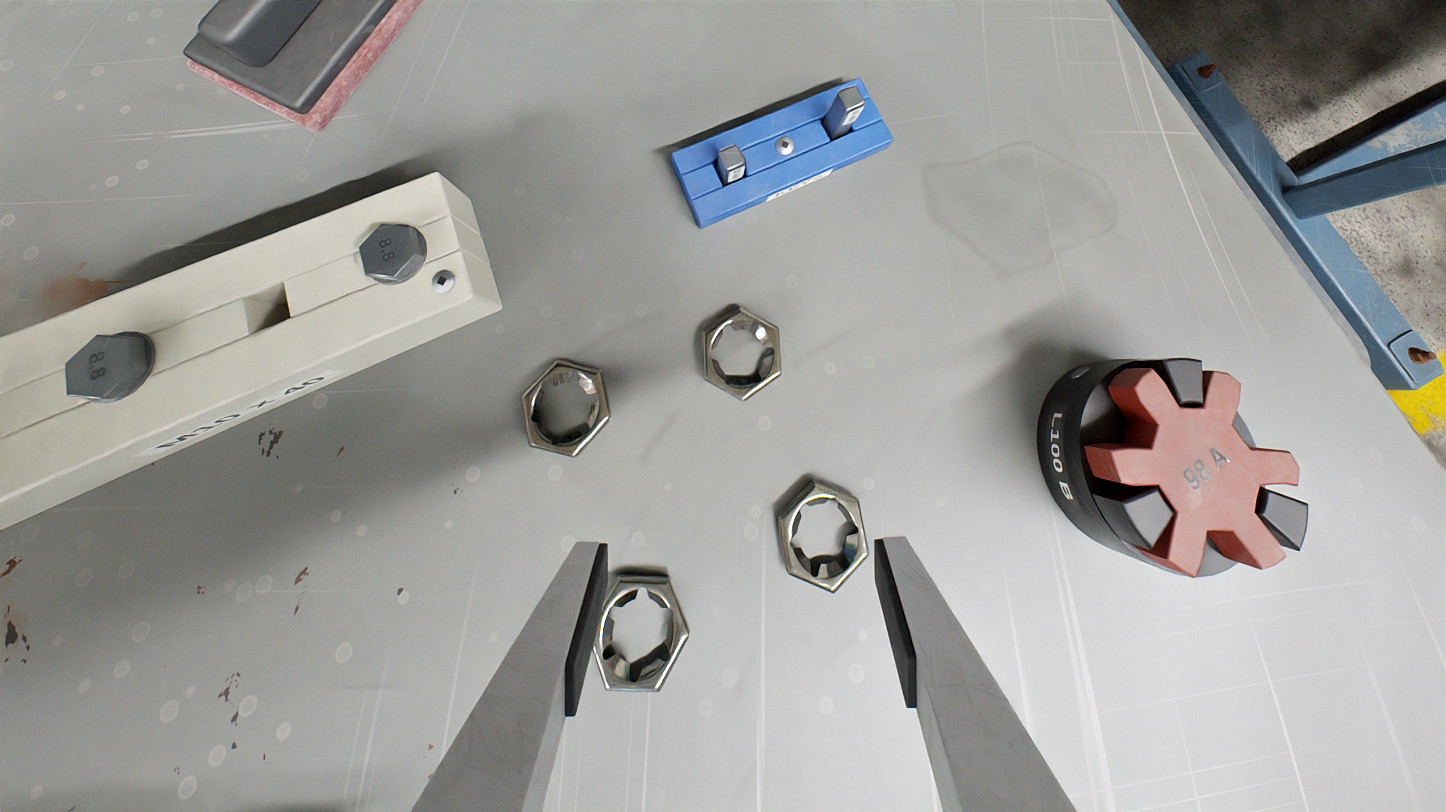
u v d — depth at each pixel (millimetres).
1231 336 301
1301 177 1246
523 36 330
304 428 258
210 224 284
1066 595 257
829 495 258
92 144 293
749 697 237
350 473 253
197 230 282
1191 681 250
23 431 215
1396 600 267
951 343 290
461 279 244
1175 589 261
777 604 248
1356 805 241
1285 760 244
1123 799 236
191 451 252
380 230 240
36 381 221
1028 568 260
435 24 328
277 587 238
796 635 245
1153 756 241
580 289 286
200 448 253
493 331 277
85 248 276
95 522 242
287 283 238
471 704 230
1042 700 244
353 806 219
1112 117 339
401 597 240
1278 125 1364
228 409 231
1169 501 227
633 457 263
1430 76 1441
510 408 266
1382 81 1426
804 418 274
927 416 278
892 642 146
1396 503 280
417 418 262
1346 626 262
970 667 131
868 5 353
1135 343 296
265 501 248
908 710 240
